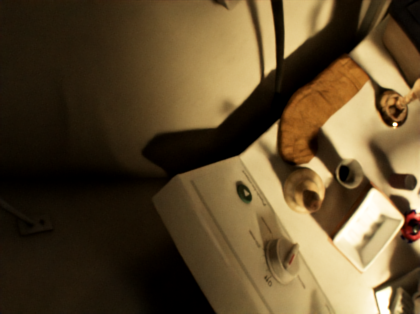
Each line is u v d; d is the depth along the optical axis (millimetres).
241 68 374
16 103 156
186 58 271
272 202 385
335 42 543
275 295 255
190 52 266
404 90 273
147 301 293
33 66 144
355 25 521
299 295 281
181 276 394
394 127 280
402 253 264
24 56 131
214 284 248
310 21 364
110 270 278
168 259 398
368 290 287
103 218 330
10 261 166
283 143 374
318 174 347
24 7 103
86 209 310
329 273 326
